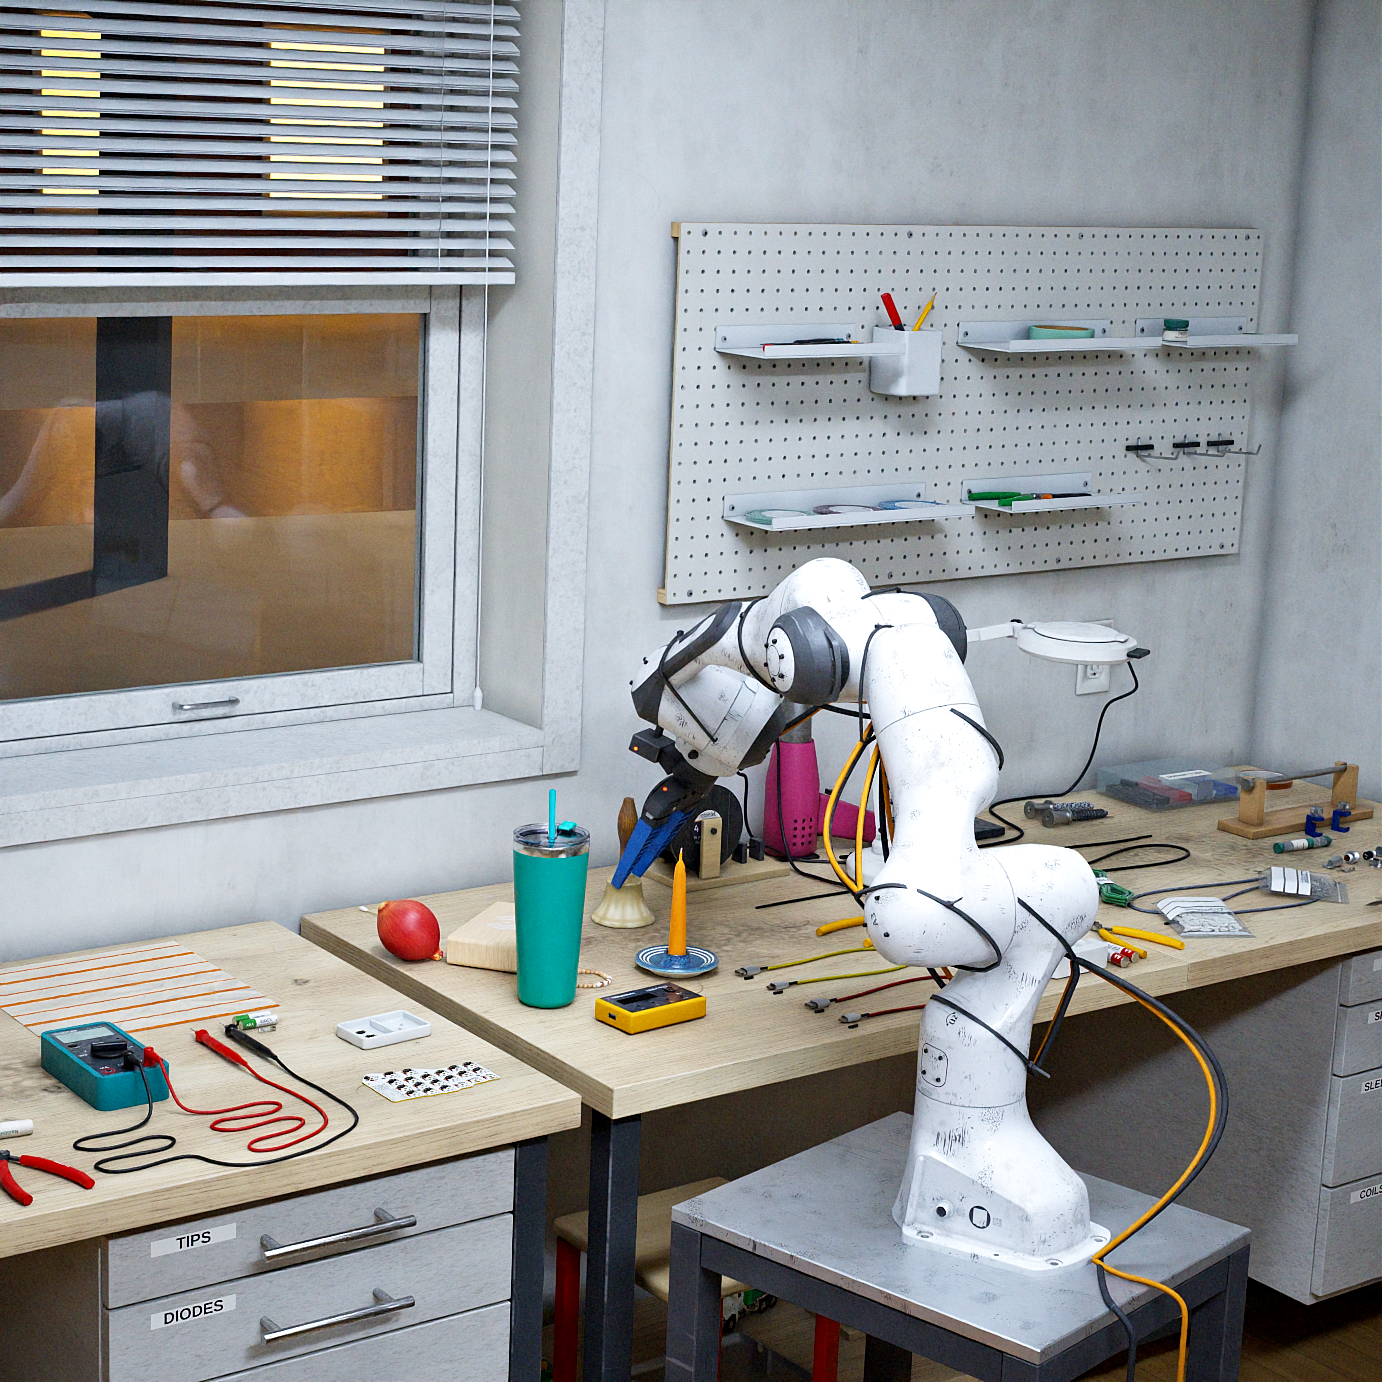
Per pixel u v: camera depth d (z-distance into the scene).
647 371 3.533
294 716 3.510
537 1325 2.861
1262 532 4.309
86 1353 2.597
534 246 3.448
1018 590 4.013
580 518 3.506
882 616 2.785
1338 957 3.586
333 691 3.540
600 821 3.633
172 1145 2.614
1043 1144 2.673
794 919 3.437
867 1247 2.645
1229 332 4.137
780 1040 2.987
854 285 3.682
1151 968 3.297
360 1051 2.898
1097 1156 4.002
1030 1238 2.610
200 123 3.184
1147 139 3.988
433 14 3.321
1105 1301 2.537
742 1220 2.697
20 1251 2.444
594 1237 2.916
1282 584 4.311
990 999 2.647
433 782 3.450
